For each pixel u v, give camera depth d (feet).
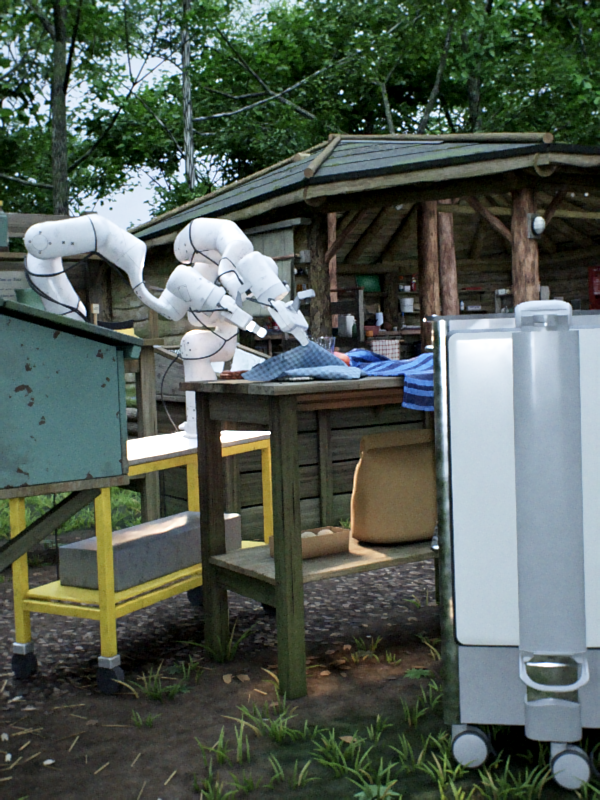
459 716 6.491
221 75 96.145
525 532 5.994
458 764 6.604
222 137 86.611
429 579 11.514
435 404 6.405
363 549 8.874
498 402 6.018
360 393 9.743
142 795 6.310
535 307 6.026
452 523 6.114
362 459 9.042
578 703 6.194
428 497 9.060
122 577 8.497
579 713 6.177
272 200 31.874
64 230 8.054
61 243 8.071
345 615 10.156
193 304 8.205
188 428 9.971
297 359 8.441
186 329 38.409
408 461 9.068
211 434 8.795
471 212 34.531
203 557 8.915
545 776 6.076
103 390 6.215
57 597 8.381
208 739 7.144
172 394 15.094
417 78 119.973
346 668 8.539
